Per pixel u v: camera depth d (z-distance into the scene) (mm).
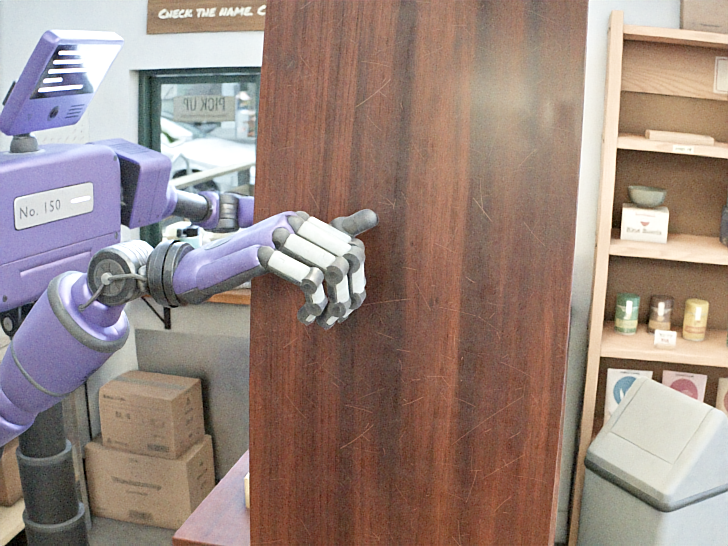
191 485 3174
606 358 3036
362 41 1202
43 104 1696
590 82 2781
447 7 1176
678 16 2668
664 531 2288
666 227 2660
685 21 2408
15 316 1853
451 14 1177
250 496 1351
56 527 2015
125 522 3237
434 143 1214
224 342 3255
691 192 2823
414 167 1224
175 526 3214
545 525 1287
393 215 1240
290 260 1057
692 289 2917
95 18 2957
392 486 1312
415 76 1201
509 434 1271
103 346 1159
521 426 1266
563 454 3178
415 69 1199
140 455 3142
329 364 1293
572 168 1192
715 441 2291
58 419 1995
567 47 1163
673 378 2892
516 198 1211
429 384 1275
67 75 1710
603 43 2735
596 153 2847
